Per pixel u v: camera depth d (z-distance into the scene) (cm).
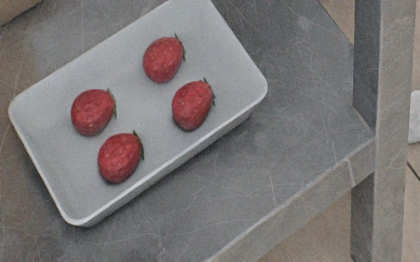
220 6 113.6
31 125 104.2
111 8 113.3
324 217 127.9
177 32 110.6
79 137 104.3
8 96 107.3
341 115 106.5
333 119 106.3
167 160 103.0
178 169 103.0
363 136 105.3
